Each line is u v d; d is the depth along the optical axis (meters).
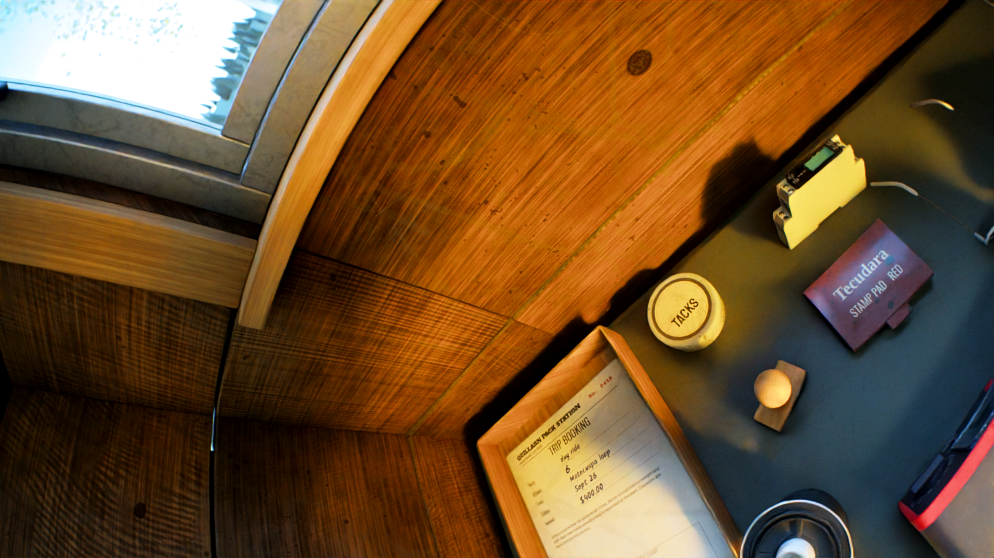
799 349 0.323
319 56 0.182
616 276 0.455
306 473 0.441
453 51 0.201
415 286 0.368
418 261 0.344
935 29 0.169
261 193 0.245
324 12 0.159
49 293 0.177
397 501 0.509
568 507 0.478
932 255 0.228
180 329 0.285
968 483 0.143
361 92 0.168
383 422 0.541
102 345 0.247
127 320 0.246
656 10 0.201
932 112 0.205
